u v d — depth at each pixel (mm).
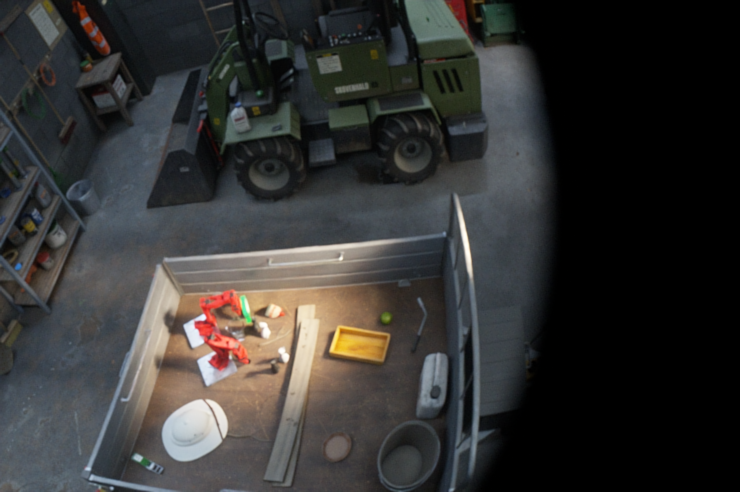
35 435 3324
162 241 4007
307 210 3303
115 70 5314
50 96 5043
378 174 3053
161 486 2039
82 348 3690
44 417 3404
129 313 3677
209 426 2072
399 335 1782
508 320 1218
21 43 4766
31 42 4894
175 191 4075
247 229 3553
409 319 1792
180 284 2768
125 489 1892
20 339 4131
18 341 4126
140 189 4638
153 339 2530
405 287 1913
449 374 1411
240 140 3266
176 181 3983
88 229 4662
